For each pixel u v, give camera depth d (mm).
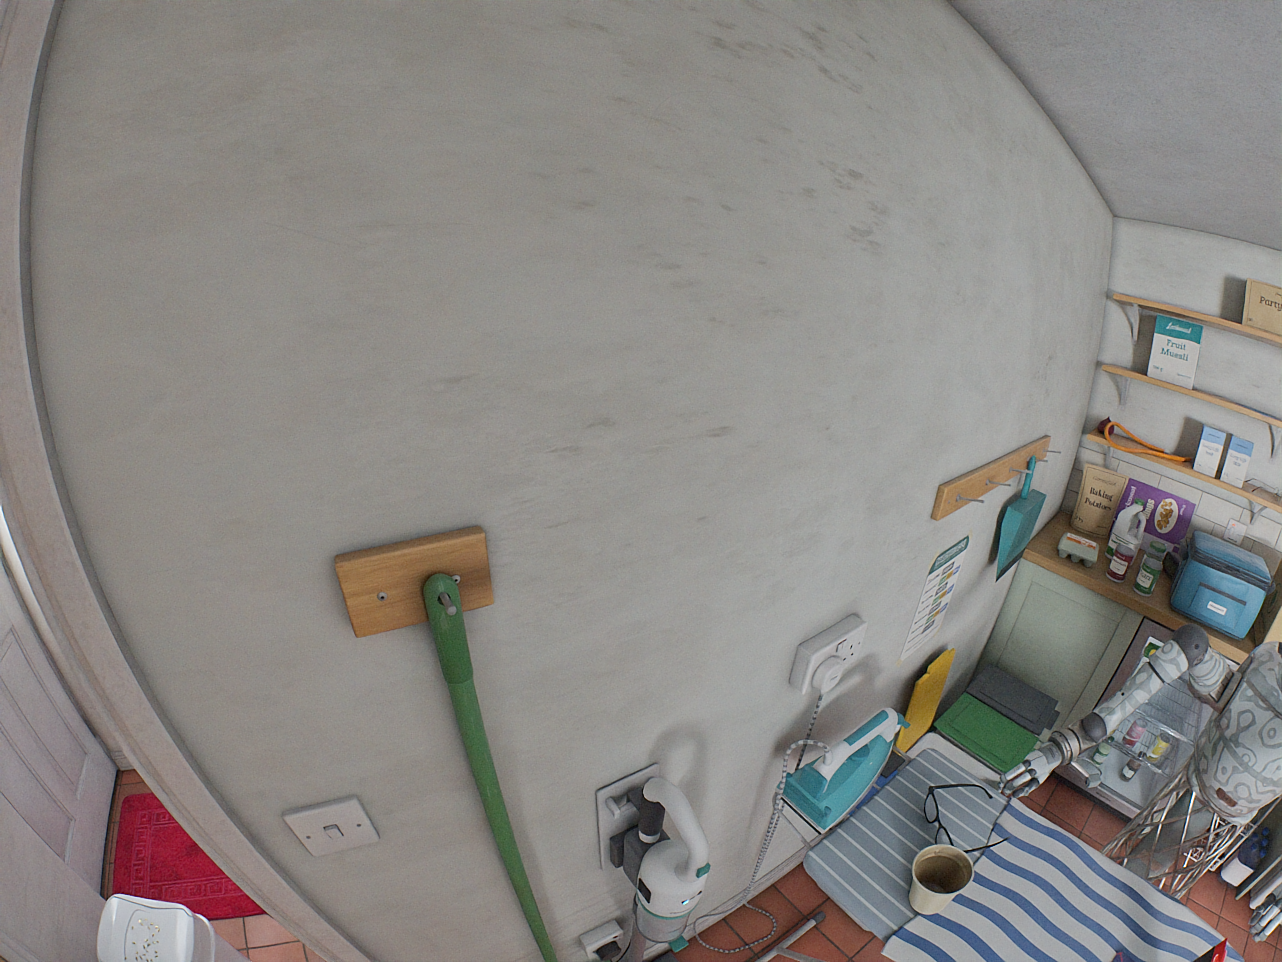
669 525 517
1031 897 473
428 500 370
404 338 324
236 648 308
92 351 199
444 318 335
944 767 762
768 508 597
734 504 561
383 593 351
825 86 446
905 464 765
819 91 444
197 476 265
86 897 468
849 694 964
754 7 370
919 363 701
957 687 1651
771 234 471
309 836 373
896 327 639
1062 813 1285
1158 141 665
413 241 305
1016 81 685
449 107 283
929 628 1127
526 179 332
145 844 909
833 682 746
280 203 247
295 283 271
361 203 277
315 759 369
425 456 359
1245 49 227
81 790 829
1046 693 1471
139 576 251
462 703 391
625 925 847
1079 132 818
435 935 537
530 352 380
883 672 1040
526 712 492
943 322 712
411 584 363
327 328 292
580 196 358
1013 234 800
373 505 347
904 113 527
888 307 615
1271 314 825
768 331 508
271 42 199
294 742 354
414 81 263
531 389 390
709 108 388
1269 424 985
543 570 449
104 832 840
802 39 411
